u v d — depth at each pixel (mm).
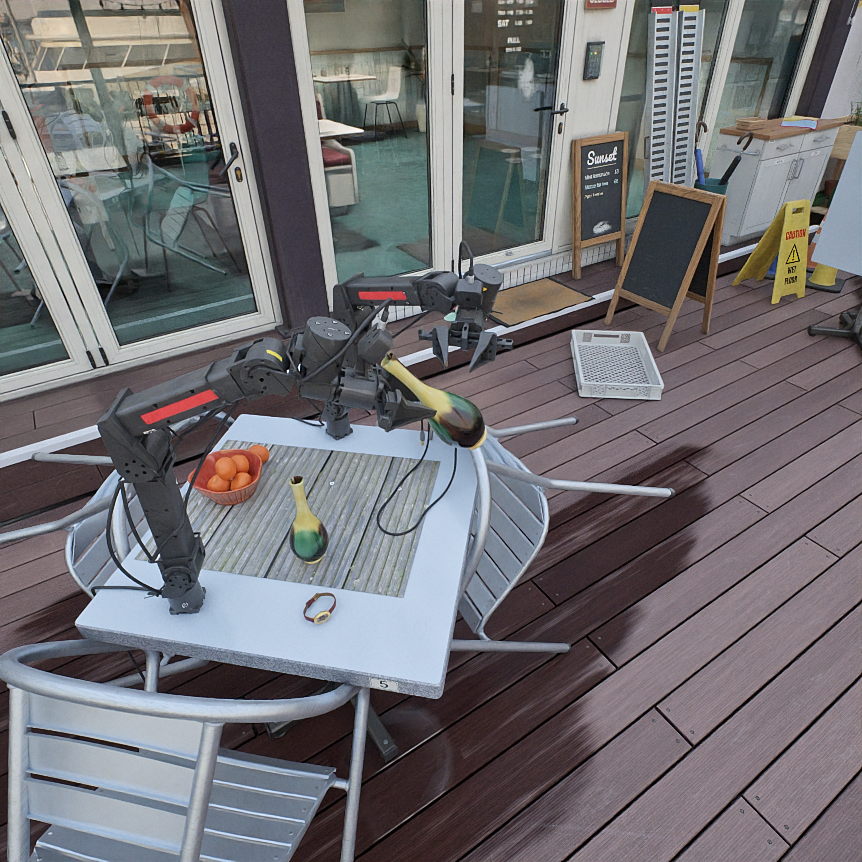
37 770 806
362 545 1198
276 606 1080
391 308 3372
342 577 1131
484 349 994
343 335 776
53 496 2371
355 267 3782
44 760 801
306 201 2722
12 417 2426
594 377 3110
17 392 2543
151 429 825
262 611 1072
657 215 3232
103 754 773
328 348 764
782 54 4483
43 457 1763
